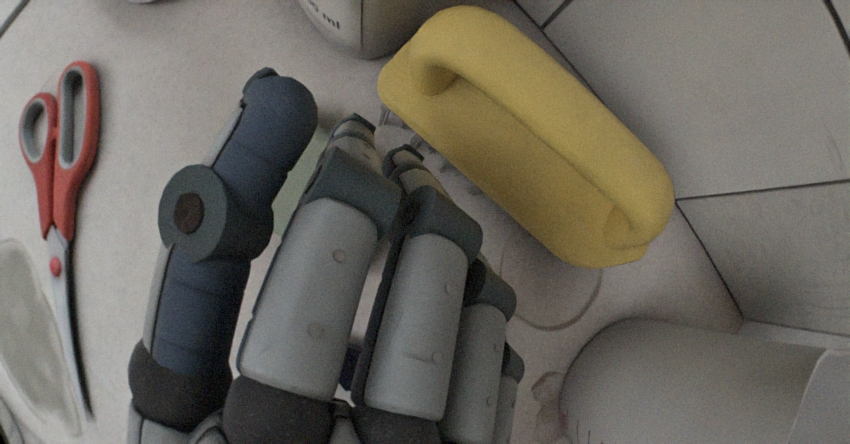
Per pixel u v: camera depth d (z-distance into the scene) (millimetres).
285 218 134
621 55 178
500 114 158
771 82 120
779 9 96
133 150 131
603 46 183
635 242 146
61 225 103
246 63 155
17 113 95
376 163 76
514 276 192
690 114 171
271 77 54
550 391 193
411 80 141
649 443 115
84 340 108
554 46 214
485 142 154
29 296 93
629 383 147
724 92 144
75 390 95
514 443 183
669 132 192
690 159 193
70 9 111
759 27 108
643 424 123
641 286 219
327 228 54
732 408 94
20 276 91
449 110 151
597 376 169
